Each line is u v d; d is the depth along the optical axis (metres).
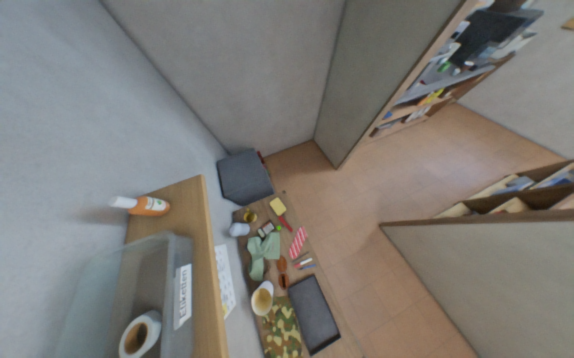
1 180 0.203
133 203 0.276
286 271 0.811
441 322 1.152
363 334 1.147
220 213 0.846
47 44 0.331
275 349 0.656
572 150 1.771
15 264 0.188
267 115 1.482
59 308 0.205
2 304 0.170
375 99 0.997
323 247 1.491
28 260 0.198
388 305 1.226
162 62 0.814
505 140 2.045
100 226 0.288
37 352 0.178
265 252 0.859
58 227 0.235
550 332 0.648
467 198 1.654
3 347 0.161
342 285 1.318
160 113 0.670
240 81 1.079
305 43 1.034
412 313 1.190
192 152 0.823
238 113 1.317
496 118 2.208
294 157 2.147
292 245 0.876
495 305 0.813
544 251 0.572
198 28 0.757
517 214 0.626
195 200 0.356
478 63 1.483
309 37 1.010
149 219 0.338
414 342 1.106
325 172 1.971
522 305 0.702
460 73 1.516
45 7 0.362
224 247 0.718
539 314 0.658
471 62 1.503
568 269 0.536
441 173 1.842
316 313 0.709
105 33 0.534
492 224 0.686
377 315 1.198
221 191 1.010
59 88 0.318
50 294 0.203
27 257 0.198
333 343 0.655
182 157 0.696
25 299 0.184
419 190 1.743
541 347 0.699
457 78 1.471
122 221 0.329
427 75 1.590
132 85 0.560
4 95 0.238
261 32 0.878
